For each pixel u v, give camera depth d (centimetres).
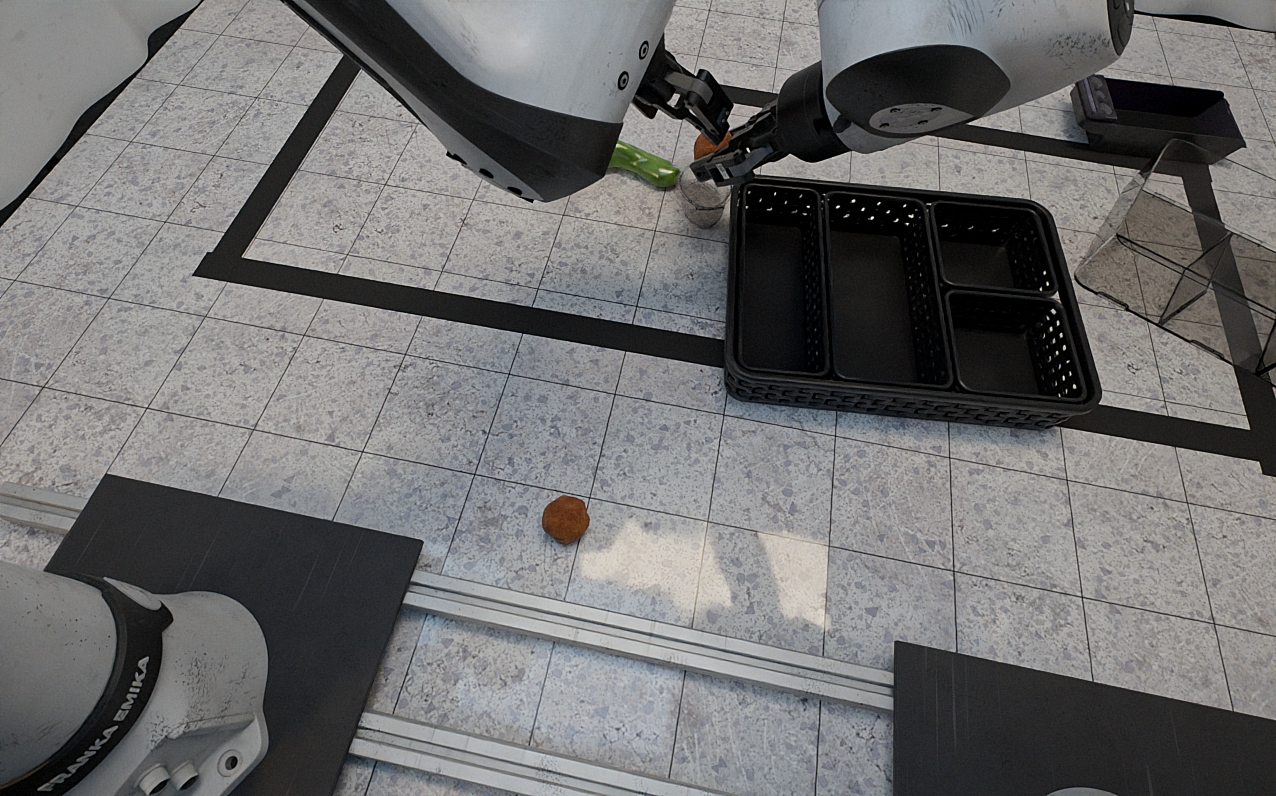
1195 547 58.1
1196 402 65.3
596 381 64.7
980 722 47.6
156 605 40.3
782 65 89.4
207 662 42.8
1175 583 56.5
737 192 68.9
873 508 59.1
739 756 49.3
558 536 54.2
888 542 57.6
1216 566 57.3
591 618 51.0
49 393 62.5
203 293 68.6
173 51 87.5
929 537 57.9
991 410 59.5
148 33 88.8
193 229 72.8
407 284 69.8
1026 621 54.6
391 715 48.2
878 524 58.4
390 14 21.7
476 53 24.9
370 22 21.5
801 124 50.0
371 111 82.8
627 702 50.9
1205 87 89.5
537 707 50.6
